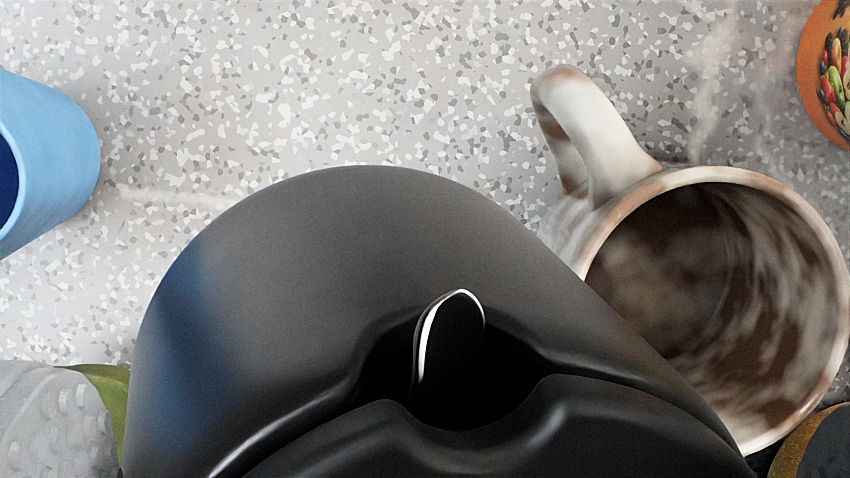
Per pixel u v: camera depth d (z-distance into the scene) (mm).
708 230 311
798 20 290
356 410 86
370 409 85
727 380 285
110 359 332
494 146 307
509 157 308
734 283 311
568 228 256
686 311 322
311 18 290
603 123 225
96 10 286
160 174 308
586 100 226
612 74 298
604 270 316
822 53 270
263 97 299
